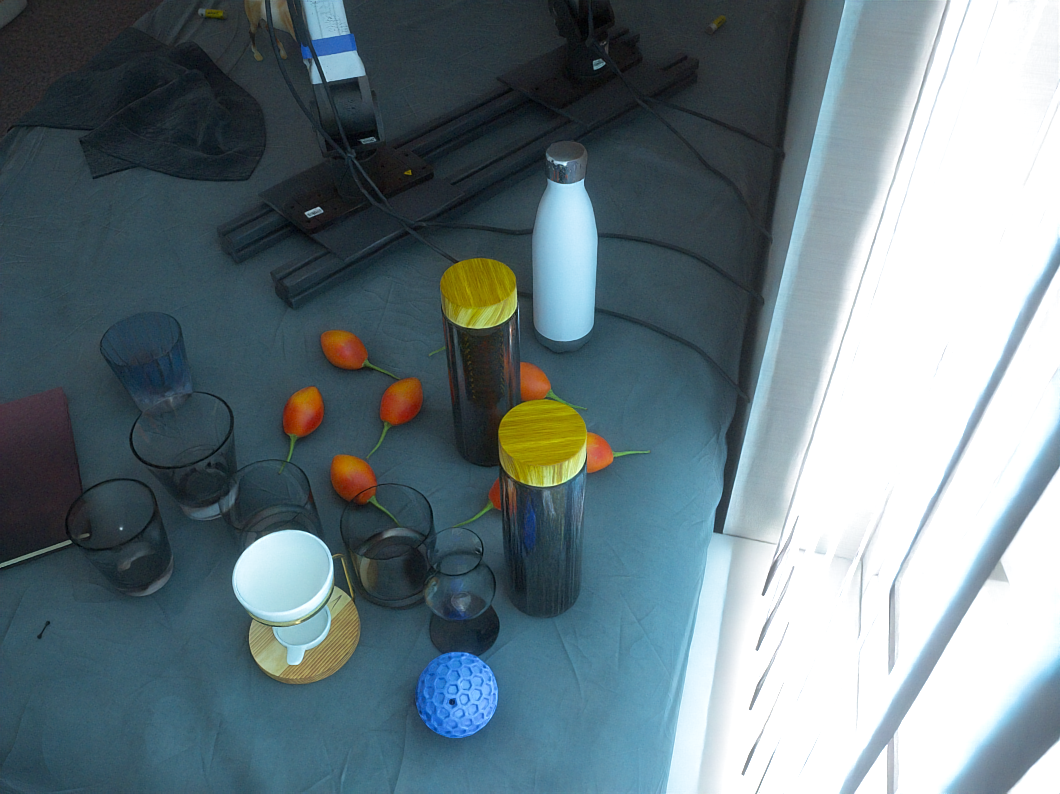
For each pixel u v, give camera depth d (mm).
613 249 1264
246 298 1205
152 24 1716
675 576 942
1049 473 284
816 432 926
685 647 927
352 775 799
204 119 1434
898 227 654
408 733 820
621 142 1423
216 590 919
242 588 813
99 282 1229
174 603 907
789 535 1102
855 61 734
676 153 1406
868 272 788
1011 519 325
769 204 1807
